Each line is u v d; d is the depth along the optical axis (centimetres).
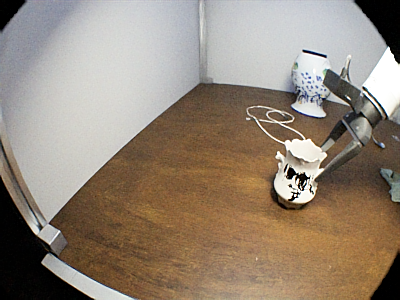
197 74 123.0
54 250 26.8
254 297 22.9
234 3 98.6
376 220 29.7
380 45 72.0
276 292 23.0
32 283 88.8
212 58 123.4
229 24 107.7
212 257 29.5
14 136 24.6
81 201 40.0
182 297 23.7
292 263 26.8
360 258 23.6
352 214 33.0
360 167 47.2
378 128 76.1
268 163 50.8
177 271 27.5
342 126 30.9
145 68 63.8
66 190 39.2
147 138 63.9
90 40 37.1
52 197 35.1
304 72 72.7
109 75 47.4
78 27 32.1
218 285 25.2
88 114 43.2
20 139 26.1
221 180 45.8
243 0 95.7
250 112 82.5
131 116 61.6
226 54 119.4
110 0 37.7
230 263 28.3
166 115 80.4
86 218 36.0
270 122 73.7
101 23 38.3
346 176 44.2
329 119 80.0
